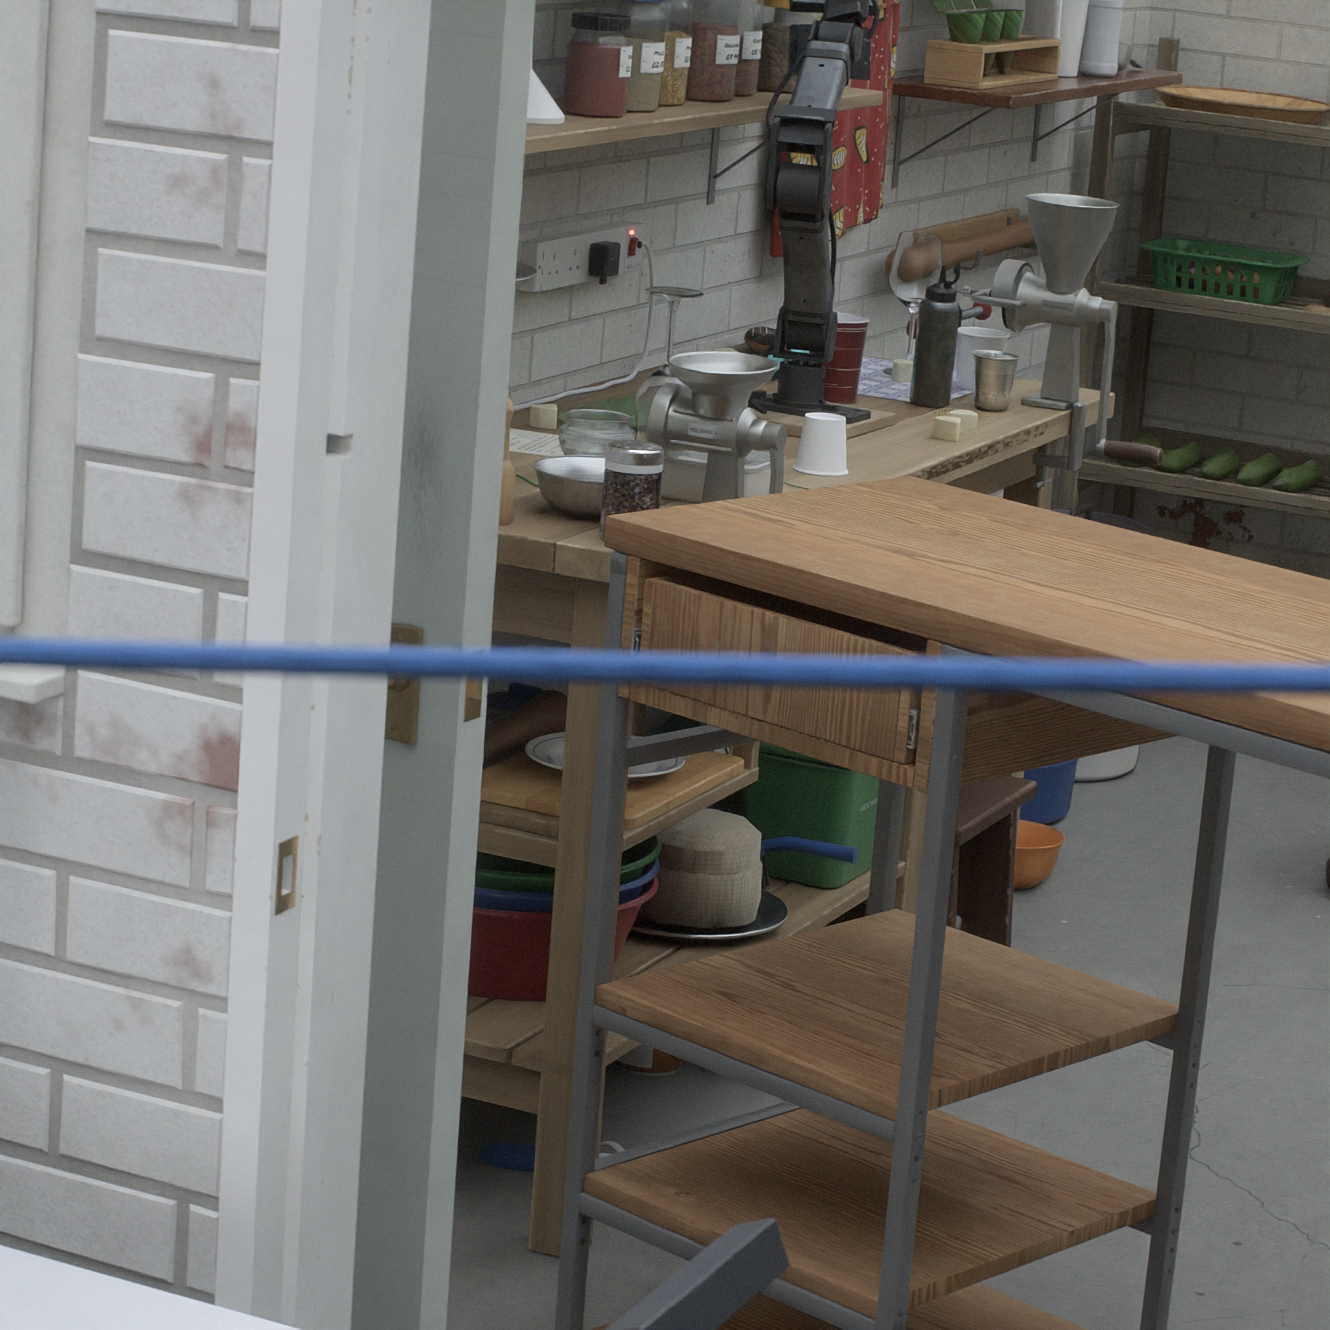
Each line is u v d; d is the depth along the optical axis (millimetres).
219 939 2628
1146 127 7378
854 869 5290
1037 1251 4029
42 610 2658
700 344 5737
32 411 2631
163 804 2627
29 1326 2497
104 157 2551
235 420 2546
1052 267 5451
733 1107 5097
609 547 3976
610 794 4022
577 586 4362
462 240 3078
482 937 4642
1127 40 7398
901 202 6411
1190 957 4102
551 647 5435
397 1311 3300
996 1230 4053
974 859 5755
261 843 2597
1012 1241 4026
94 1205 2720
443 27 3053
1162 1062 5404
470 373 3096
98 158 2553
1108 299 7222
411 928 3221
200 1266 2689
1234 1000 5704
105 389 2585
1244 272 7383
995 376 5409
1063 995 4153
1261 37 7417
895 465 4960
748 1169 4176
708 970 4146
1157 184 7508
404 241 2618
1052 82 6462
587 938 4069
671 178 5538
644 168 5447
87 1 2550
